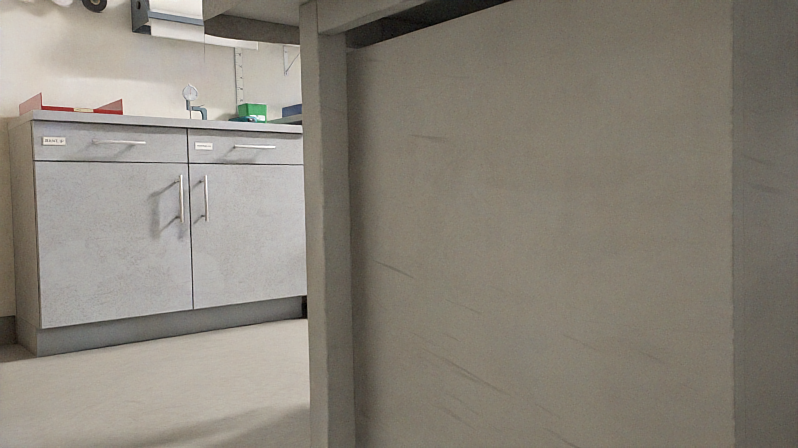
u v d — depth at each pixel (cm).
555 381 59.8
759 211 50.4
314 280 78.7
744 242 49.0
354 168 81.9
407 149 74.1
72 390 183.8
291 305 284.5
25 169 227.1
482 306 66.3
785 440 53.8
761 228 50.7
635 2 52.4
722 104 47.6
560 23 57.8
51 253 220.7
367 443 82.2
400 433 77.1
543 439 61.1
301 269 279.8
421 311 73.4
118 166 233.4
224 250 258.3
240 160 261.9
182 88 288.0
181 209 243.0
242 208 262.7
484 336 66.3
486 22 64.4
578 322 57.7
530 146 60.9
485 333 66.1
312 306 79.3
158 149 241.9
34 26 252.8
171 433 147.6
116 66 271.1
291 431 146.7
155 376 195.9
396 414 77.5
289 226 275.9
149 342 243.5
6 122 247.5
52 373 202.9
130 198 236.1
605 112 54.8
